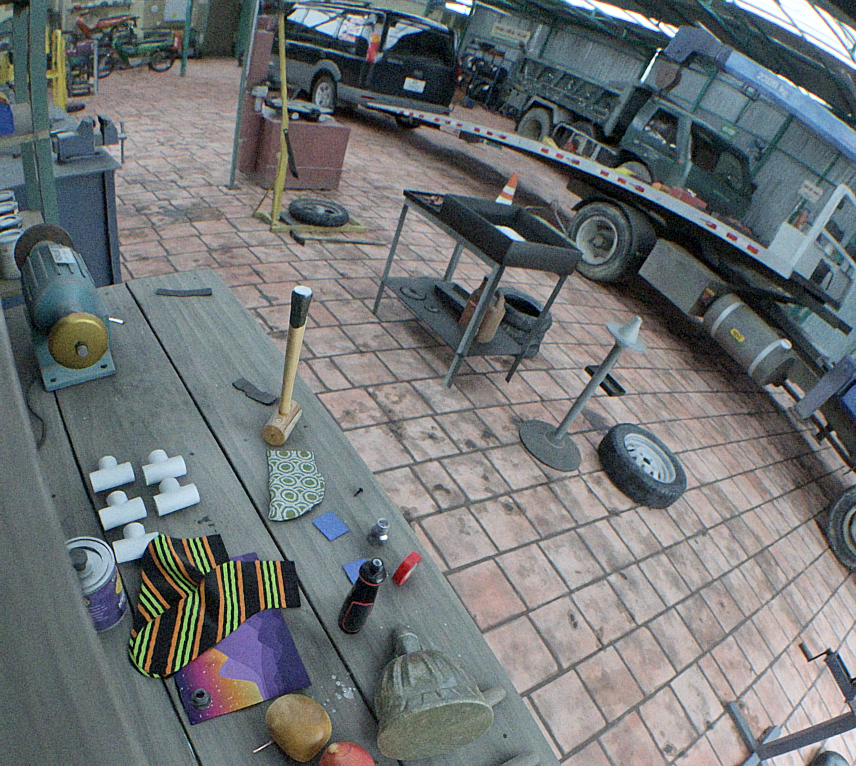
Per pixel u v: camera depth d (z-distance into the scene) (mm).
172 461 731
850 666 2437
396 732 590
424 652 646
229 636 675
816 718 2152
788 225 1992
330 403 2123
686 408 3033
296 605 712
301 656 690
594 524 2207
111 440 764
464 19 7485
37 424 747
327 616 721
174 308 934
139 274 2302
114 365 834
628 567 2153
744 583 2377
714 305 2832
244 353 909
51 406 768
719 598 2259
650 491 2253
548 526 2120
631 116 4445
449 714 580
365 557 773
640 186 2671
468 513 2034
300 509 766
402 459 2075
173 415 810
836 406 2698
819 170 3474
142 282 959
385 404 2199
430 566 794
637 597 2093
